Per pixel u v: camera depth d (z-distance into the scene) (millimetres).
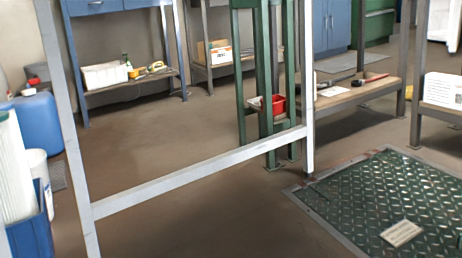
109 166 2045
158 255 1289
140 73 3249
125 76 2942
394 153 1799
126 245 1364
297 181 1648
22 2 2835
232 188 1655
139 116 2864
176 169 1907
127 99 3381
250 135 2226
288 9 1641
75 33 3055
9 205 1103
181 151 2120
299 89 2025
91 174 1976
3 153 1072
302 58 1538
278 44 4148
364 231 1284
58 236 1474
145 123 2683
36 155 1620
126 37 3270
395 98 2554
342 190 1542
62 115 1064
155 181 1281
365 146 1905
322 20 3905
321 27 3919
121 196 1212
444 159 1690
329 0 3902
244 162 1888
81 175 1125
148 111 2964
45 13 994
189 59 3556
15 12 2826
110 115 2981
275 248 1249
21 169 1134
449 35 3421
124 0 2708
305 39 1499
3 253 74
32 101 2157
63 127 1071
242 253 1245
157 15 3374
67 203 1713
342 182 1601
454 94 1590
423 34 1671
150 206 1598
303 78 1557
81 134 2618
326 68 3620
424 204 1392
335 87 2121
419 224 1288
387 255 1166
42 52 2961
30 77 2726
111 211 1197
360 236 1262
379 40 4430
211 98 3114
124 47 3278
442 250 1164
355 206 1426
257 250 1250
